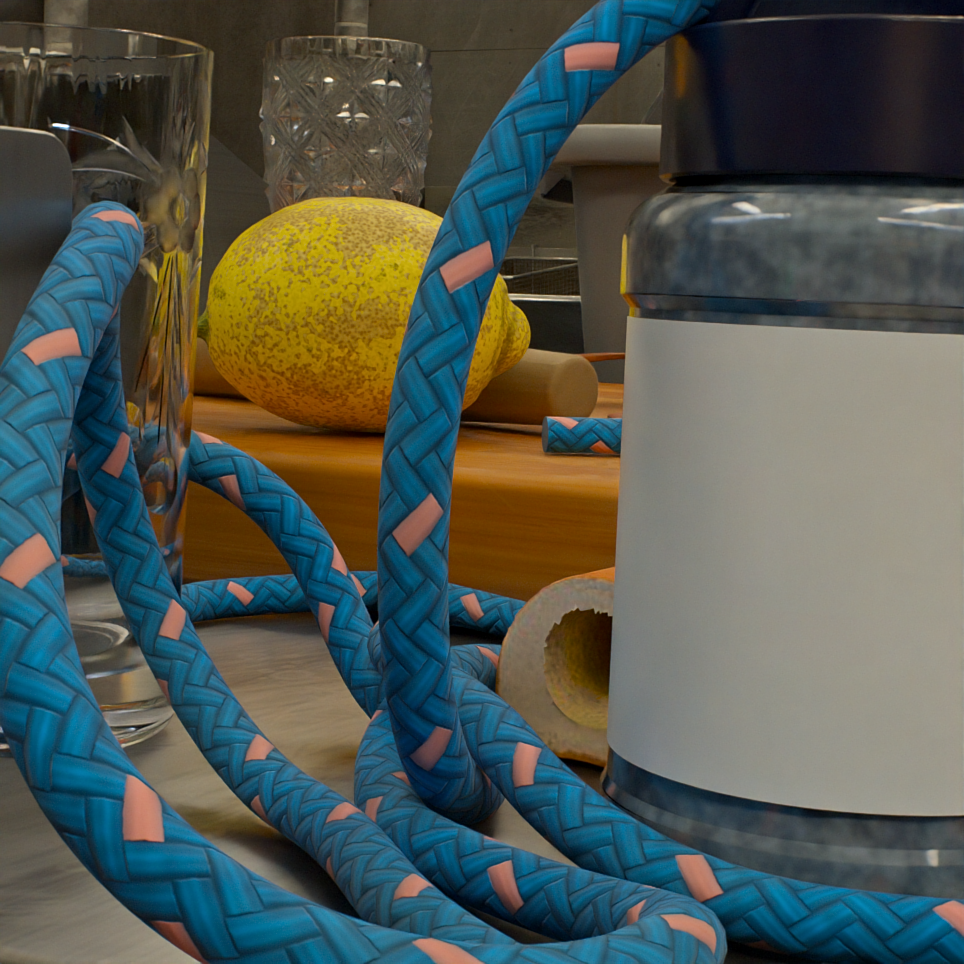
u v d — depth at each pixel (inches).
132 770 7.77
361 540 20.27
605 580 14.10
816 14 10.36
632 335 11.46
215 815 12.77
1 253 10.35
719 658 10.76
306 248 22.10
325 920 7.48
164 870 7.45
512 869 10.60
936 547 10.33
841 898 10.20
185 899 7.41
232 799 13.17
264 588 19.91
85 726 7.81
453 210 10.64
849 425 10.31
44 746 7.74
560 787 11.23
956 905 10.11
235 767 12.56
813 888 10.30
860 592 10.38
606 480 19.07
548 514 19.20
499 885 10.60
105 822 7.55
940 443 10.27
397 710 11.11
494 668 14.79
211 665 13.26
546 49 154.99
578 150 39.22
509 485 19.40
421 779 11.47
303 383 22.25
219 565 21.17
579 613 14.53
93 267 9.86
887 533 10.33
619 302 40.21
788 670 10.54
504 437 23.73
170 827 7.57
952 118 10.23
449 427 10.59
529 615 14.56
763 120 10.55
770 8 11.01
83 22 46.85
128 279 10.21
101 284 9.81
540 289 129.52
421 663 10.89
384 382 22.22
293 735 15.05
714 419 10.70
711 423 10.71
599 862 10.85
